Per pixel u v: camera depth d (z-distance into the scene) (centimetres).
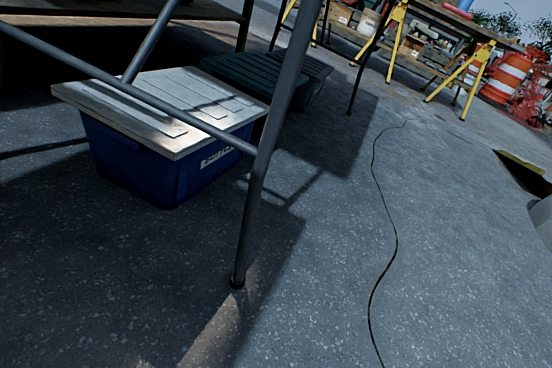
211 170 71.9
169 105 43.8
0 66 49.0
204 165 66.1
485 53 255.7
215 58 94.2
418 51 289.0
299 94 132.6
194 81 74.5
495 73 537.3
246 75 91.9
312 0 30.4
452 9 245.1
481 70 263.7
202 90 71.4
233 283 55.2
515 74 513.4
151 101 43.6
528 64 503.2
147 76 66.9
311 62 143.4
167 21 45.4
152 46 45.0
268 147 41.9
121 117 51.3
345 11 289.3
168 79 69.7
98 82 57.2
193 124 43.6
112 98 54.2
